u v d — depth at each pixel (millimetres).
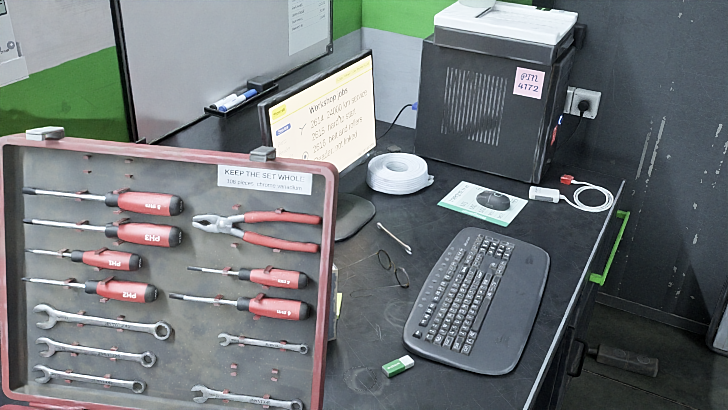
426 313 1452
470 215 1848
